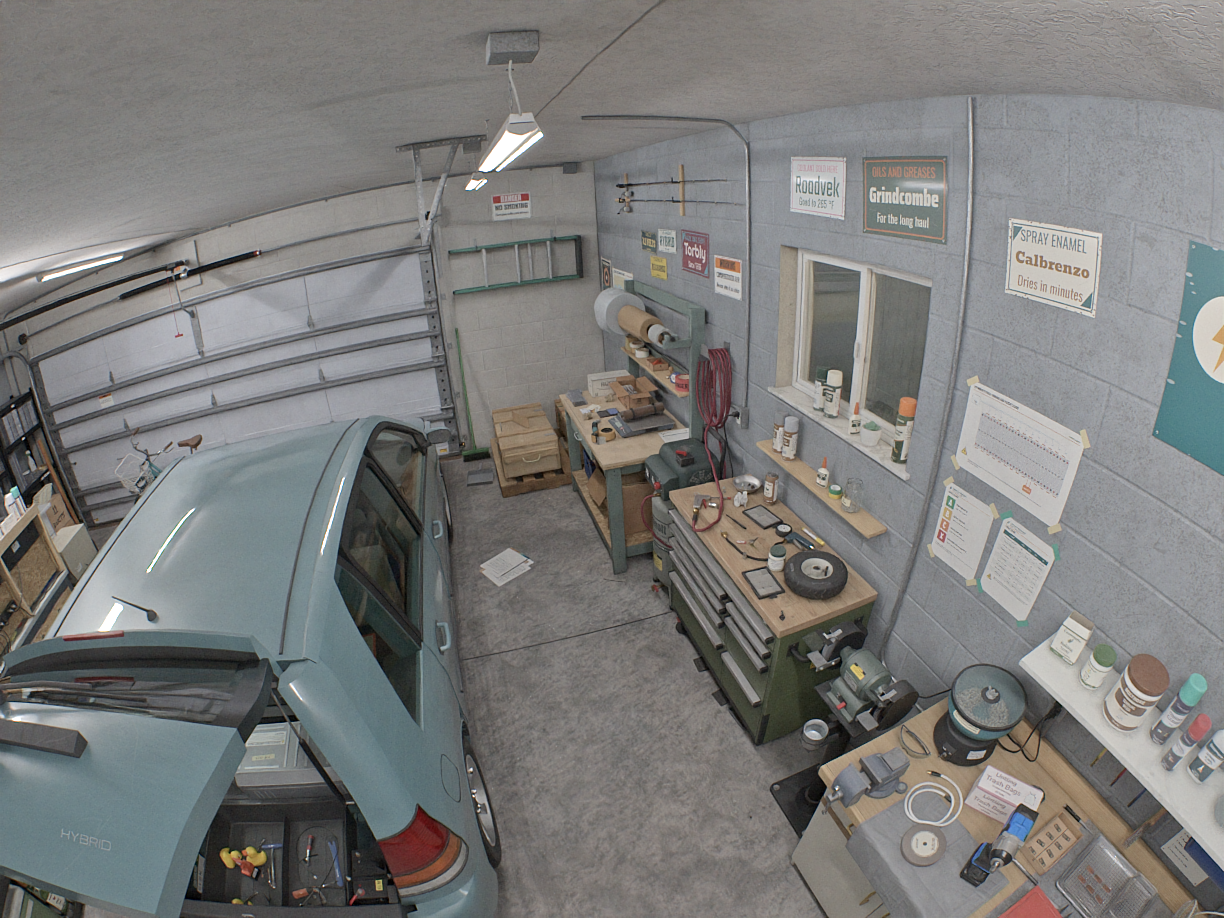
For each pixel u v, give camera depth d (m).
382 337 4.638
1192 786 0.566
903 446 1.788
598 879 1.756
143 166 0.968
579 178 4.665
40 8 0.155
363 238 4.249
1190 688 0.647
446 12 0.673
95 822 0.344
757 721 2.166
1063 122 0.857
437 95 1.289
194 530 1.531
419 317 4.684
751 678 2.169
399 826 1.076
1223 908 0.352
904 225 1.521
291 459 2.054
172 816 0.429
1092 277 0.930
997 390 1.321
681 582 2.851
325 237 4.037
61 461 3.672
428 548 2.427
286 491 1.797
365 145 1.902
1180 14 0.257
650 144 3.324
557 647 3.039
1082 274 0.957
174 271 3.611
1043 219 1.025
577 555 3.845
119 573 1.279
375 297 4.458
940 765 1.274
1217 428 0.664
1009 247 1.157
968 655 1.531
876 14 0.679
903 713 1.475
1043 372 1.150
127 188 1.114
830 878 1.414
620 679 2.809
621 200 3.948
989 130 1.086
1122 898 0.646
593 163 4.643
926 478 1.675
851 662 1.610
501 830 1.963
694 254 3.076
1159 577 0.839
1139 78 0.527
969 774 1.218
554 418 5.611
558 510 4.390
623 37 0.938
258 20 0.479
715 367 2.876
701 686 2.735
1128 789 0.833
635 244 4.012
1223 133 0.460
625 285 4.050
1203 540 0.715
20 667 0.722
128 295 3.421
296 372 4.456
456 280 4.711
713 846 1.879
